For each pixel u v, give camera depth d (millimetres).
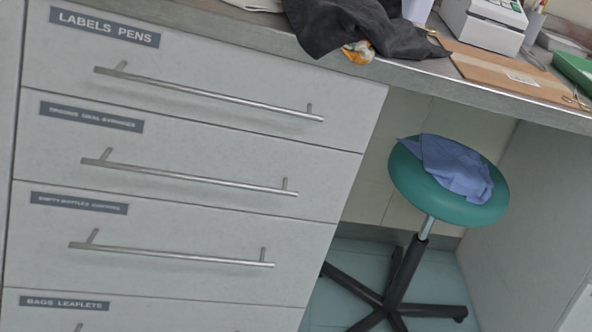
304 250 871
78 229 745
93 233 741
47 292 779
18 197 700
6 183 687
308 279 904
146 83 635
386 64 740
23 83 636
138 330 858
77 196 720
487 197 1106
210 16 646
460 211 1073
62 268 767
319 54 680
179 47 664
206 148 739
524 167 1493
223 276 852
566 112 868
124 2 613
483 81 819
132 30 639
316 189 821
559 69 1171
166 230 784
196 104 705
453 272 1685
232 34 664
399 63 749
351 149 804
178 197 763
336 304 1371
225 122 728
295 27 690
